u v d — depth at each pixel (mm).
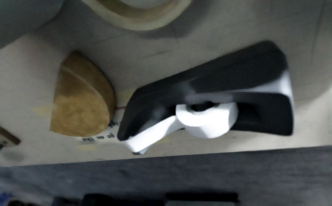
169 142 292
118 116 264
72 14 169
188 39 171
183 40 173
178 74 194
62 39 189
